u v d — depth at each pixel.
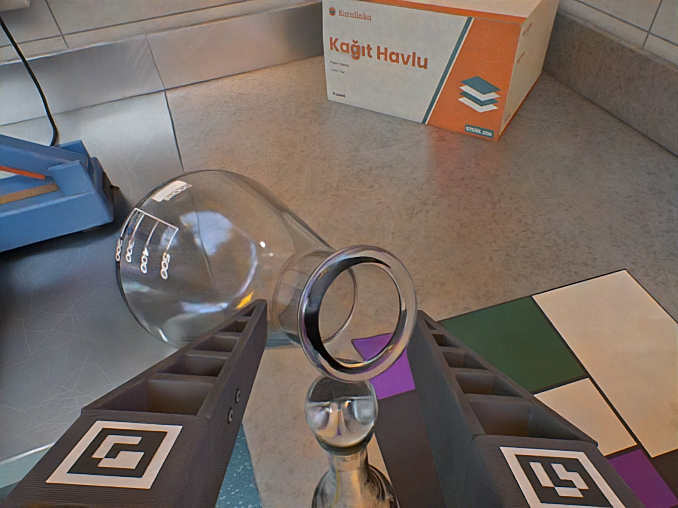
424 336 0.134
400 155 0.692
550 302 0.489
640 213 0.577
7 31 0.705
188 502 0.075
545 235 0.561
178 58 0.854
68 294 0.542
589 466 0.080
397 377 0.441
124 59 0.824
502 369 0.440
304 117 0.783
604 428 0.396
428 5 0.640
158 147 0.747
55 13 0.758
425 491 0.371
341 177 0.664
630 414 0.403
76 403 0.446
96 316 0.517
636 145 0.674
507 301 0.494
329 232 0.587
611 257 0.531
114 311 0.520
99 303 0.530
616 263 0.524
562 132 0.708
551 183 0.627
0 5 0.694
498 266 0.532
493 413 0.100
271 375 0.454
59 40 0.785
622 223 0.567
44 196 0.572
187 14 0.826
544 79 0.823
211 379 0.100
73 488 0.067
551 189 0.618
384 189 0.639
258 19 0.858
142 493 0.067
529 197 0.610
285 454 0.401
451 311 0.493
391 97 0.747
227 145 0.738
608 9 0.702
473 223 0.583
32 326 0.513
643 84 0.667
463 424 0.092
